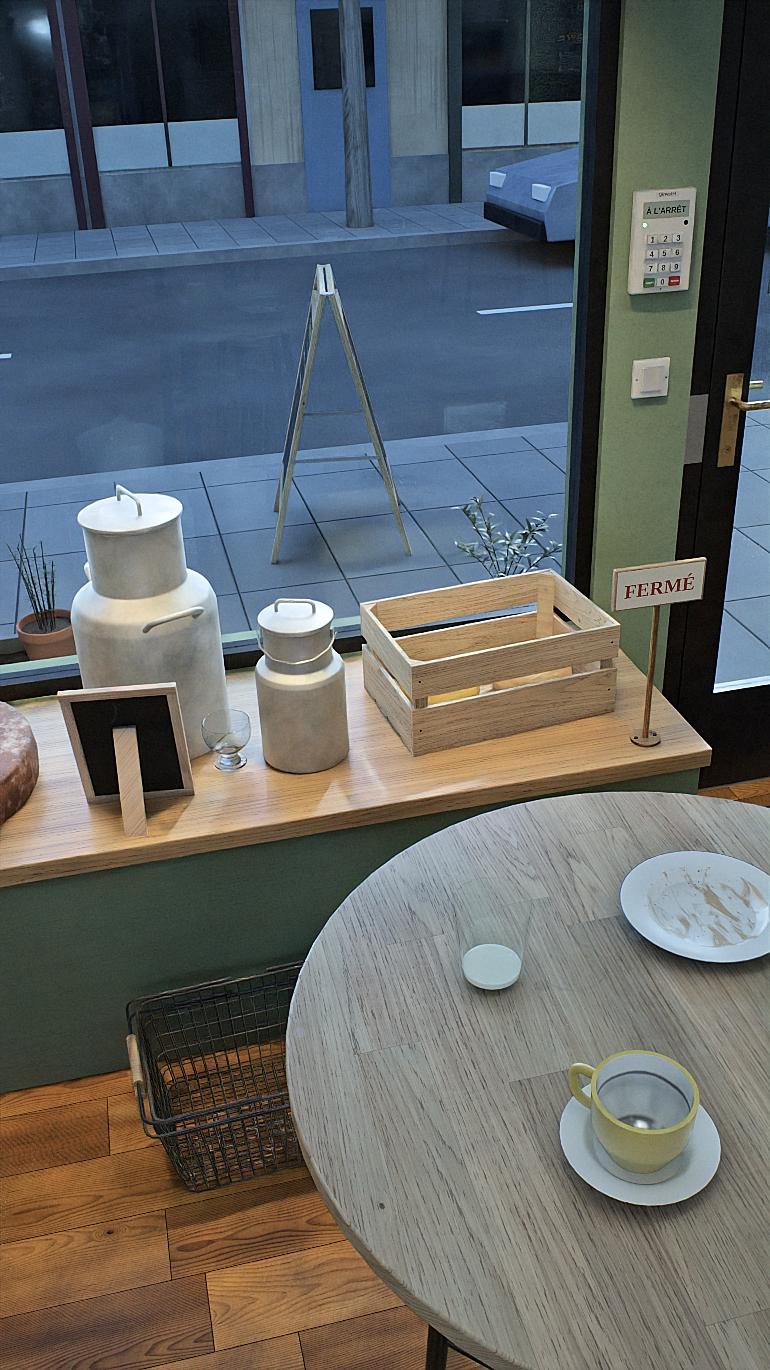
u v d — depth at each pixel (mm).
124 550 2084
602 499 2588
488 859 1251
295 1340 1806
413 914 1177
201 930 2185
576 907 1177
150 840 2051
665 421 2534
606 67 2178
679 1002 1057
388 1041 1029
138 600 2132
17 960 2118
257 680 2172
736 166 2304
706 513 2669
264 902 2188
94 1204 2034
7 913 2065
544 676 2363
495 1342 786
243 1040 2342
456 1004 1066
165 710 2017
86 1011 2212
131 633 2114
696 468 2607
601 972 1095
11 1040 2203
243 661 2592
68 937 2121
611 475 2566
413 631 2658
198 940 2194
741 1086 970
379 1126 949
